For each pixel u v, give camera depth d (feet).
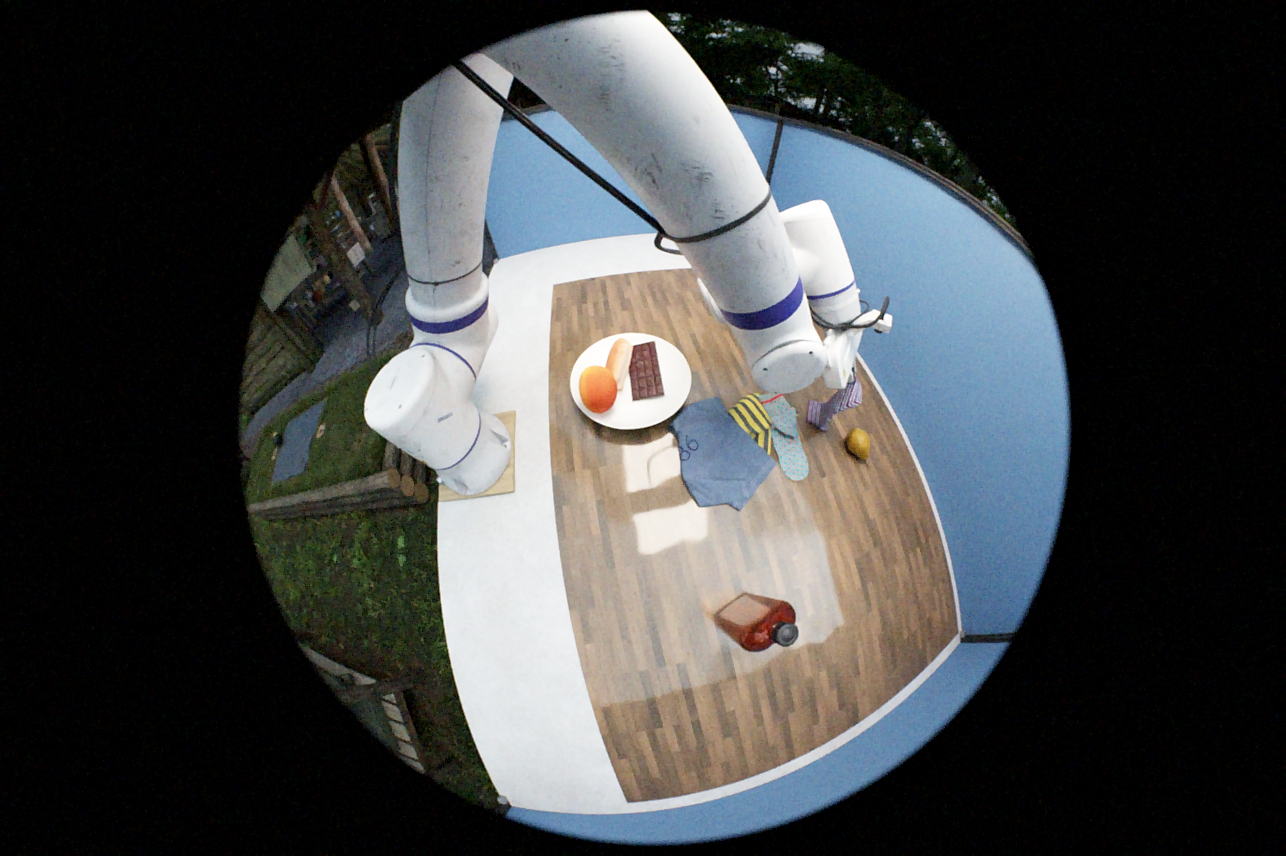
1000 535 0.926
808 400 2.176
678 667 1.258
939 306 1.375
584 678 1.200
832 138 1.530
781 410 2.071
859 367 2.418
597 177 0.543
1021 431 0.795
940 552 1.476
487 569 1.486
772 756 0.861
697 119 0.313
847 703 1.002
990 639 0.663
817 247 0.969
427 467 4.167
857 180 1.600
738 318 0.838
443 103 0.284
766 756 0.868
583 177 2.601
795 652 1.266
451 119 0.359
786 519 1.704
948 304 1.278
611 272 3.000
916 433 1.913
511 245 3.185
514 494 1.745
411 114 0.258
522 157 2.111
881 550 1.554
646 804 0.672
